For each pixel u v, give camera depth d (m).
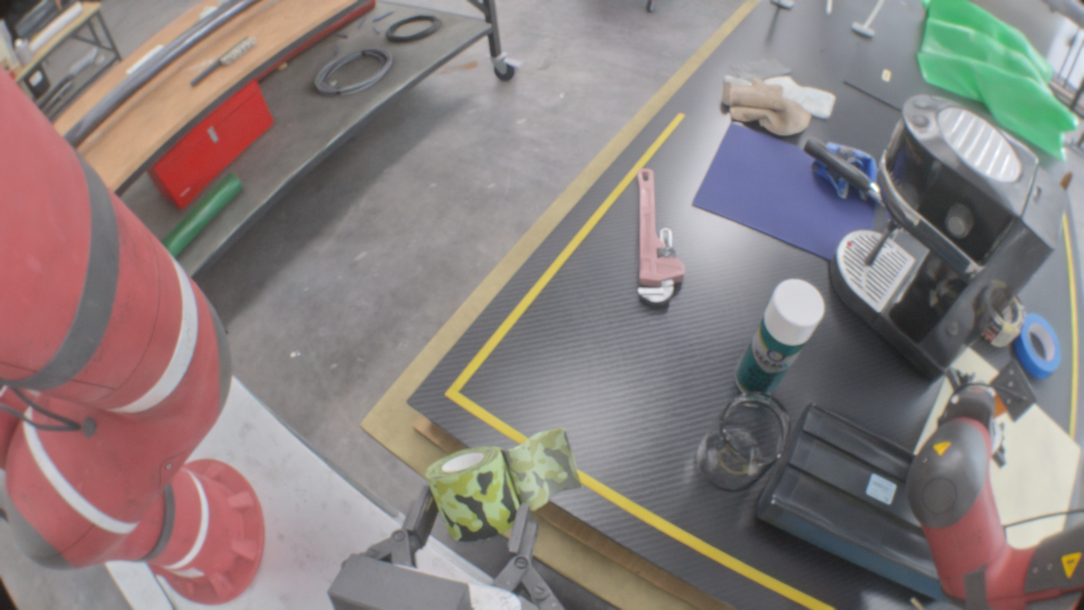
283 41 1.586
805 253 0.811
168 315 0.223
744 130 0.981
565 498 0.629
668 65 2.870
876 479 0.524
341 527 0.580
